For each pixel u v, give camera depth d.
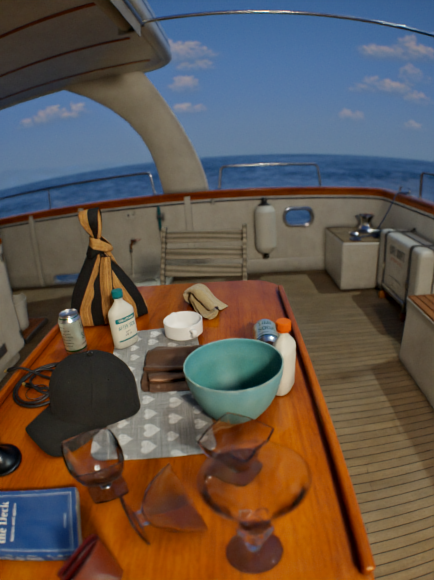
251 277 3.664
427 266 2.228
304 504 0.469
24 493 0.459
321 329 2.541
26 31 1.253
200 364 0.715
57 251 3.704
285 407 0.700
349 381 1.931
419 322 1.788
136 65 2.468
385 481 1.230
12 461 0.534
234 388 0.740
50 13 1.141
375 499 1.154
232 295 1.276
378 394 1.786
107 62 2.231
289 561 0.374
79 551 0.303
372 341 2.315
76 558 0.295
